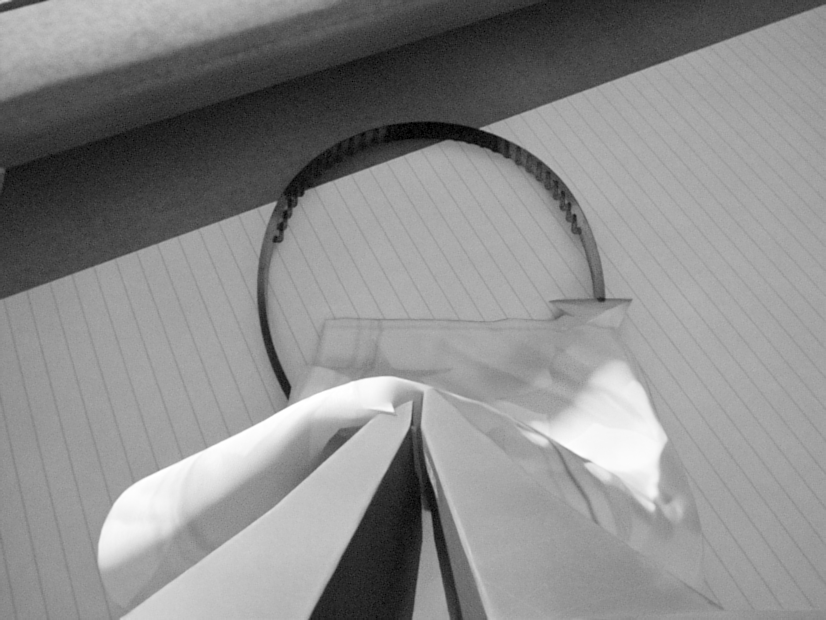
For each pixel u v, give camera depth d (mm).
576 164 272
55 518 200
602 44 308
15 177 262
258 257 246
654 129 282
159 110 255
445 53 302
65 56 235
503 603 51
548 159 272
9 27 239
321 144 274
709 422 219
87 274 241
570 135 279
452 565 73
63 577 192
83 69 234
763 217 260
